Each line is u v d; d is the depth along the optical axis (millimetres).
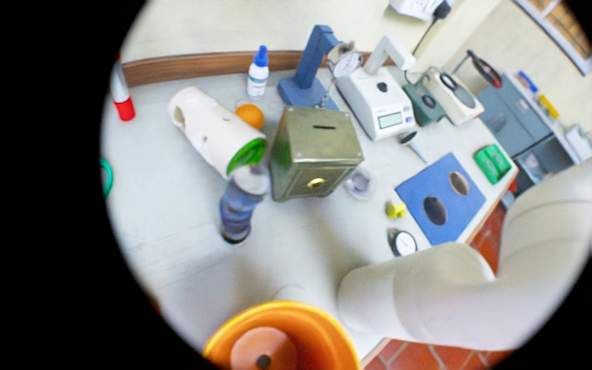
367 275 273
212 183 318
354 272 320
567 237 103
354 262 354
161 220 261
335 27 505
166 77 355
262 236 313
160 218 262
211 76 414
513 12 1836
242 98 421
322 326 202
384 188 464
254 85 402
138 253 227
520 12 1793
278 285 288
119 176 257
